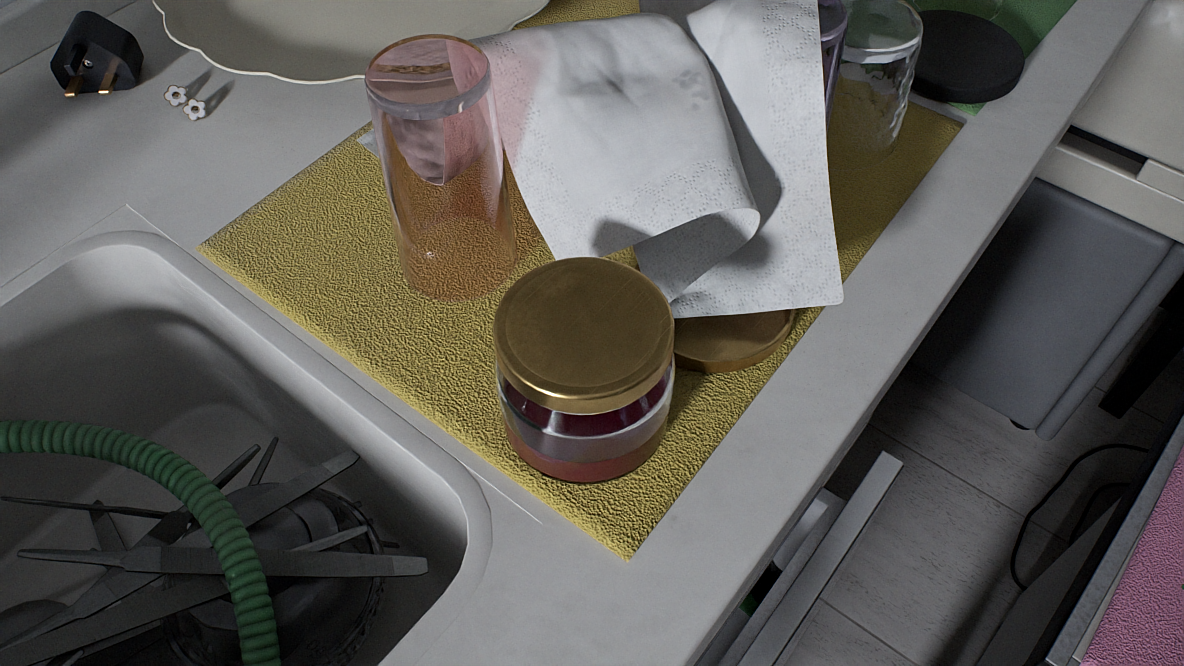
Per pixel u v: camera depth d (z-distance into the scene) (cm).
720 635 74.8
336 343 45.2
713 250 43.8
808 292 43.6
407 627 53.5
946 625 125.6
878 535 134.1
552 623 36.6
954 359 138.8
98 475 59.2
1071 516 135.6
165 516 47.3
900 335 45.5
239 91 58.3
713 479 40.6
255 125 56.1
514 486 40.5
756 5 41.1
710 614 36.8
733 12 41.4
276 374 49.1
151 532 47.3
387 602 54.4
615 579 37.7
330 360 44.8
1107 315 115.5
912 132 54.8
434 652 35.9
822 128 40.4
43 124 56.5
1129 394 141.6
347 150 54.2
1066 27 62.1
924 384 150.9
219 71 59.6
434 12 59.5
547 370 35.5
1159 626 50.7
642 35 42.9
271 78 59.1
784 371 44.2
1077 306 117.7
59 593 54.8
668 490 40.0
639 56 42.9
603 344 36.3
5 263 49.1
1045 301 120.6
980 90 55.7
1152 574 52.7
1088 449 142.8
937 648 123.6
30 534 56.8
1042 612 98.1
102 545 55.8
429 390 43.4
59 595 54.7
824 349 45.0
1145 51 91.9
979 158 53.7
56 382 52.7
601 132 41.7
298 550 44.8
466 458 41.4
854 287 47.5
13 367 49.8
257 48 56.9
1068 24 62.3
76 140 55.4
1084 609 51.7
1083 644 50.4
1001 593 128.3
